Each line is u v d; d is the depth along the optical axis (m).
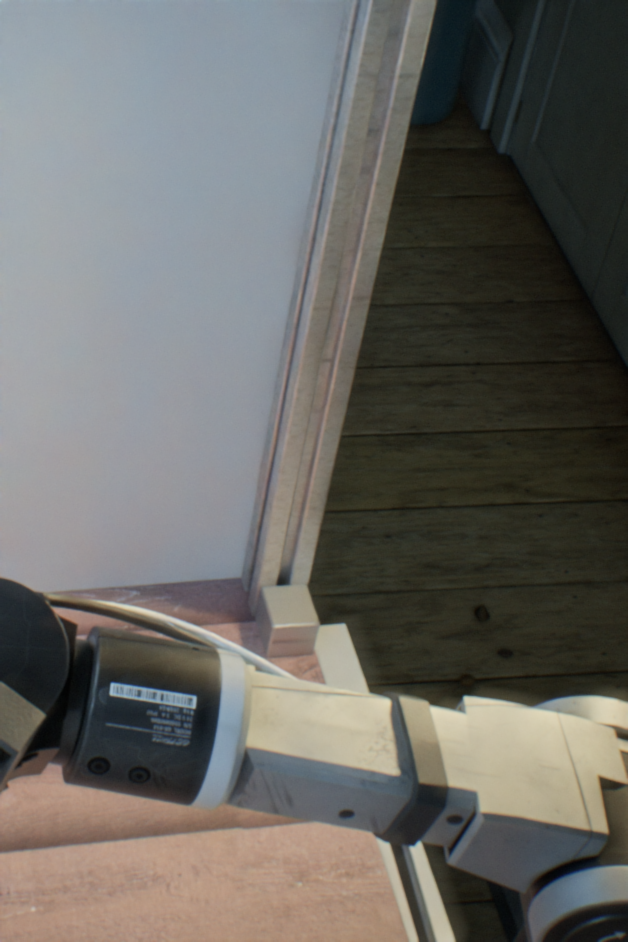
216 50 1.007
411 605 2.502
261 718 0.624
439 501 2.676
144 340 1.145
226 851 1.133
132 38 0.991
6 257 1.080
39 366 1.144
